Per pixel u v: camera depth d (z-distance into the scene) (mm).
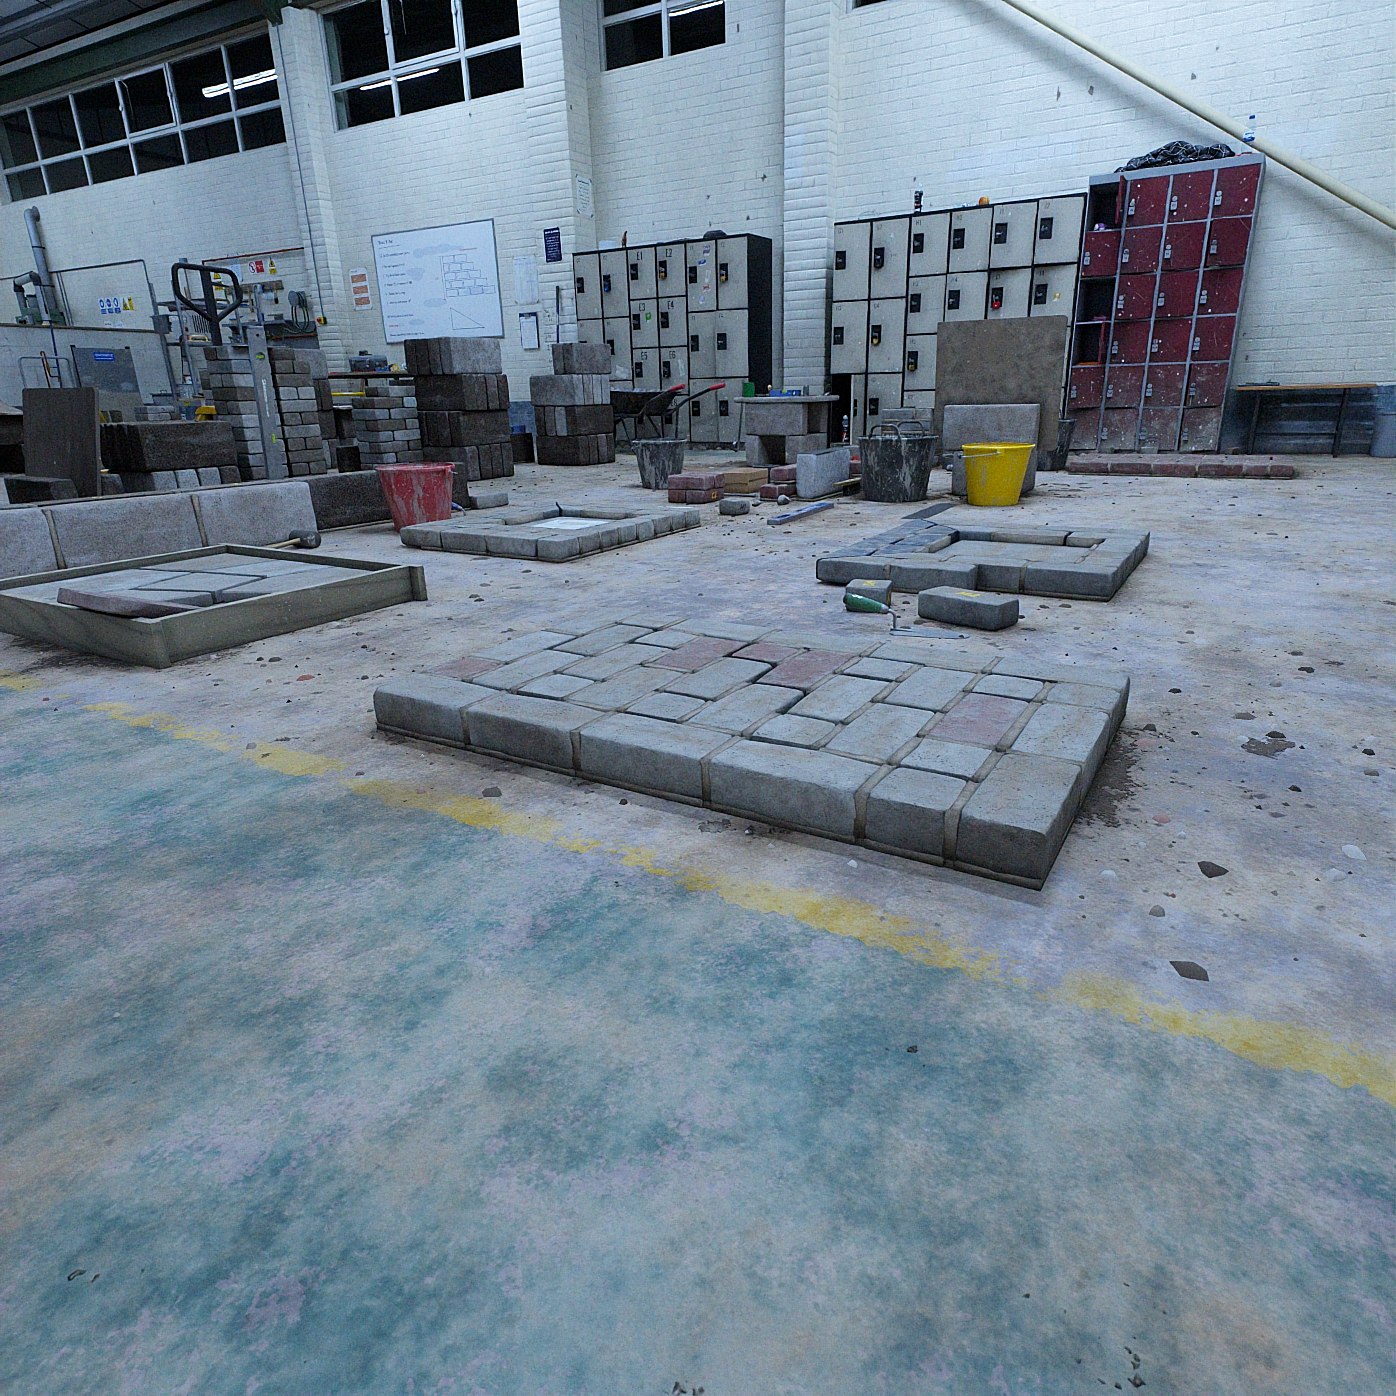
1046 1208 642
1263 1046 791
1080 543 2854
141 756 1483
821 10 6917
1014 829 1026
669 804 1268
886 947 937
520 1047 808
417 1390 536
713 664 1644
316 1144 711
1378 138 5677
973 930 963
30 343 11161
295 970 924
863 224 6941
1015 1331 561
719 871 1091
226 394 4645
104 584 2462
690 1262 608
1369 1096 736
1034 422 4271
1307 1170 670
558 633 1885
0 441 6887
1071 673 1547
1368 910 986
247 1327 575
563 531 3211
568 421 6717
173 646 1997
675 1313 575
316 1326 574
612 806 1266
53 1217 656
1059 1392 528
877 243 6934
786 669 1605
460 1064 790
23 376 10890
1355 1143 692
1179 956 914
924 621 2183
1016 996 860
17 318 13438
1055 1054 786
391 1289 596
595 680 1589
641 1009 853
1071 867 1083
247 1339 568
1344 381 6090
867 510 4115
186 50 10811
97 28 11489
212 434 4470
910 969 902
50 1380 550
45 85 12002
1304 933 948
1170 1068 768
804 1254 612
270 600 2175
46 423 4240
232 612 2099
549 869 1104
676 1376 540
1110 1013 835
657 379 8245
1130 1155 684
